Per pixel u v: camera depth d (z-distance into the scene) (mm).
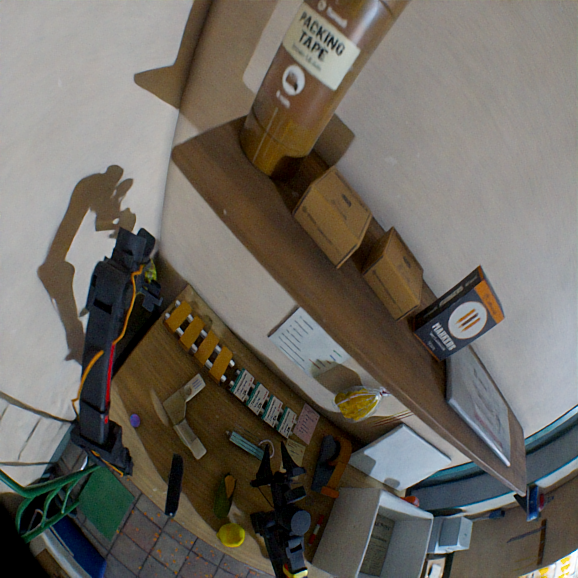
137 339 1146
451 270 454
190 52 437
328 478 779
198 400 695
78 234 383
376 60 345
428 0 262
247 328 850
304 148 315
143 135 464
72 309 447
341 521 634
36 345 288
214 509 493
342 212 302
